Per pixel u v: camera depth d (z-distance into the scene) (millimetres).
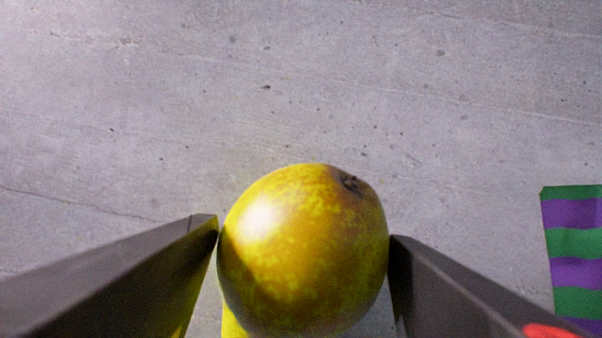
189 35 136
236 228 81
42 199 136
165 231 68
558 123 125
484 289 54
